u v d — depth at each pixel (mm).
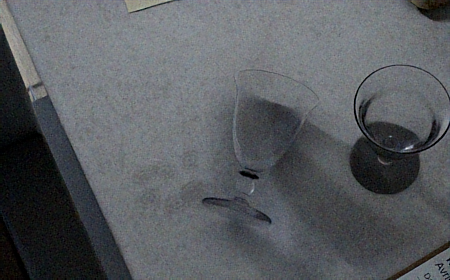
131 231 1193
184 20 1286
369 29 1280
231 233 1191
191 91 1253
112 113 1244
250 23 1284
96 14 1290
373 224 1194
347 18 1285
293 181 1212
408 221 1194
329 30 1280
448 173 1214
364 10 1289
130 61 1267
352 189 1208
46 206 475
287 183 1212
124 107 1246
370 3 1292
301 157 1223
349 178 1213
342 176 1214
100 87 1256
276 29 1281
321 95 1250
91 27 1284
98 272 464
